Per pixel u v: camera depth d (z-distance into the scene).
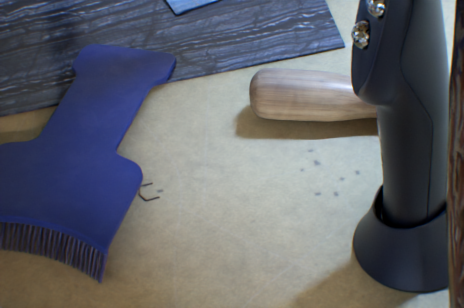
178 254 0.661
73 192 0.681
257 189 0.691
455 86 0.426
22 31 0.812
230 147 0.718
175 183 0.700
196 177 0.702
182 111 0.744
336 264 0.647
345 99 0.706
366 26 0.540
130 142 0.728
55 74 0.777
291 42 0.780
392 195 0.607
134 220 0.682
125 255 0.664
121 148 0.725
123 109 0.736
